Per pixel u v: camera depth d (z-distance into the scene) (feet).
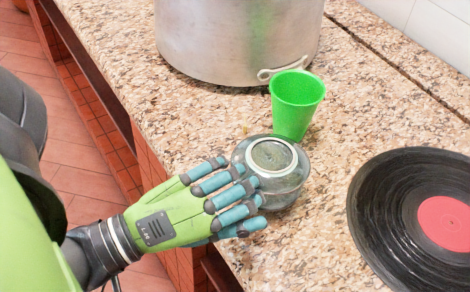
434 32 2.901
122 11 3.086
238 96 2.557
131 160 5.513
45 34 6.339
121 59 2.725
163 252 4.566
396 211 2.071
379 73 2.780
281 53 2.405
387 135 2.413
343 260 1.889
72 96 6.293
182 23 2.315
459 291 1.819
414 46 3.003
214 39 2.292
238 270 1.870
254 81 2.485
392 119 2.501
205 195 1.553
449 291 1.816
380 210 2.069
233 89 2.596
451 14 2.747
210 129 2.366
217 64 2.401
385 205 2.090
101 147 5.668
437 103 2.619
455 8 2.708
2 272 0.347
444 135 2.438
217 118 2.425
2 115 0.746
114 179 5.786
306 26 2.390
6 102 0.802
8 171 0.466
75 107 6.521
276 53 2.388
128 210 1.606
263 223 1.586
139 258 1.591
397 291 1.802
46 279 0.375
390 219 2.040
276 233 1.959
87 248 1.553
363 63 2.840
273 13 2.194
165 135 2.318
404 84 2.720
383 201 2.106
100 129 5.837
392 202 2.105
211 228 1.544
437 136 2.430
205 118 2.420
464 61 2.795
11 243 0.371
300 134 2.257
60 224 0.782
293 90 2.271
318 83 2.163
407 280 1.840
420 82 2.744
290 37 2.357
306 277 1.827
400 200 2.116
